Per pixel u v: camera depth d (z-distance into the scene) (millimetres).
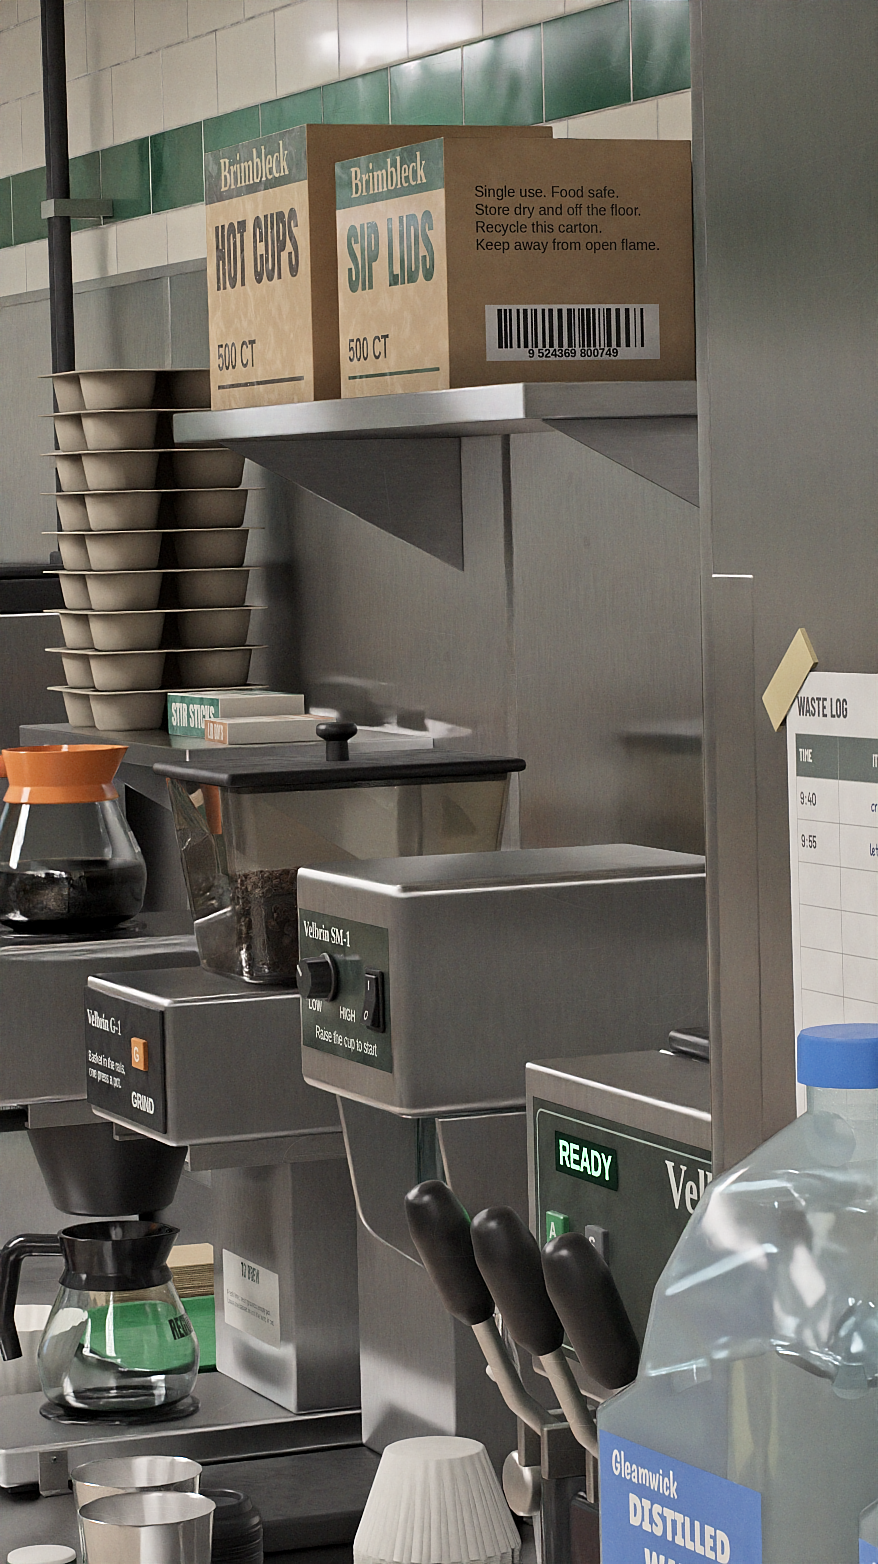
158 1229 3992
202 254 4909
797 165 1730
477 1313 2235
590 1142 2342
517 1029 3081
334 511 4541
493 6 4070
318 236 3801
